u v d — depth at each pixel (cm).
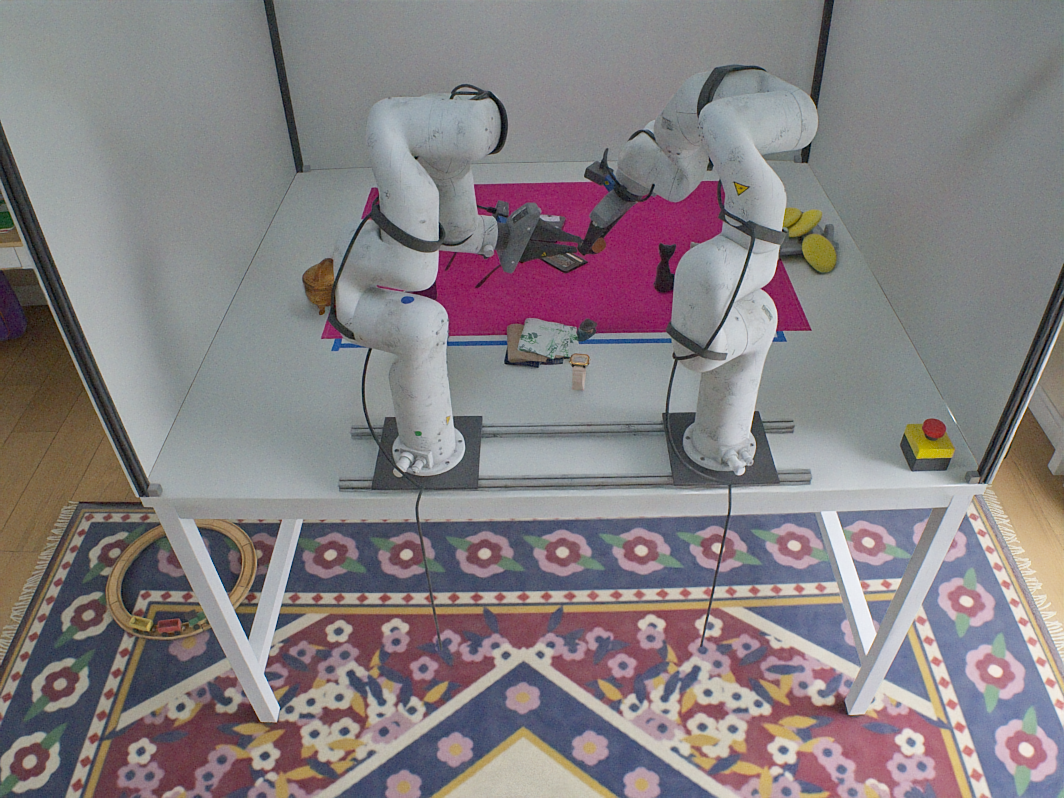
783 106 109.9
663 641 212.7
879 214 185.5
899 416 152.9
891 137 176.3
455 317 181.0
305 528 245.5
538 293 187.2
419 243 117.8
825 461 144.7
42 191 113.1
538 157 239.0
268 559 236.7
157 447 150.4
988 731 187.3
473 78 224.0
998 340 134.8
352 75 223.4
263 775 186.8
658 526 242.5
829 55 212.8
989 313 137.6
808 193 222.0
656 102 227.8
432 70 222.5
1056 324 116.5
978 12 134.1
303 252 204.9
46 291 114.6
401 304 125.2
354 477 142.4
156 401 150.4
